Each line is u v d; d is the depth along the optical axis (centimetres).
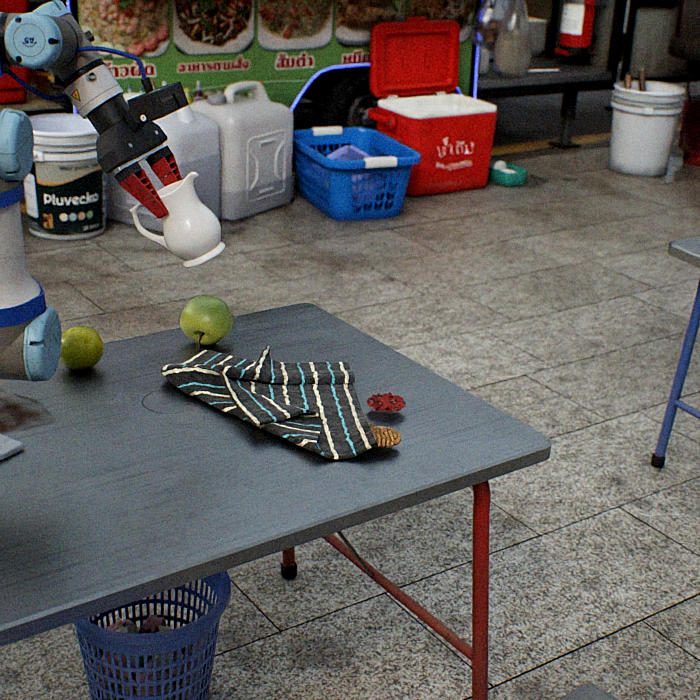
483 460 147.6
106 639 157.2
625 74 532.6
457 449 150.0
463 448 150.3
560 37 536.8
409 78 467.6
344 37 451.4
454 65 476.0
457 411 160.4
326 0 441.6
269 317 189.5
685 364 248.0
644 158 499.5
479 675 166.7
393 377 169.9
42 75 424.1
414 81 469.3
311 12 440.1
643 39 533.3
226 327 175.1
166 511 132.7
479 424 157.0
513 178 474.0
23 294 129.9
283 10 433.6
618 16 522.3
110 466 141.7
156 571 121.7
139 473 140.5
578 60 552.6
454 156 455.9
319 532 133.0
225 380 157.4
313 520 132.5
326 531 133.6
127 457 144.0
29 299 130.3
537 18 572.2
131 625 173.0
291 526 131.1
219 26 422.5
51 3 143.4
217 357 172.6
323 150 478.7
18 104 408.8
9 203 123.9
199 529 129.5
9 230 125.9
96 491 136.1
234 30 426.1
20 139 121.0
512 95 506.1
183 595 179.1
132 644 156.8
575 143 550.3
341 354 176.8
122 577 120.4
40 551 124.1
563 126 545.3
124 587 119.2
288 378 164.7
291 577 211.3
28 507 132.2
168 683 170.3
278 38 436.7
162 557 124.1
